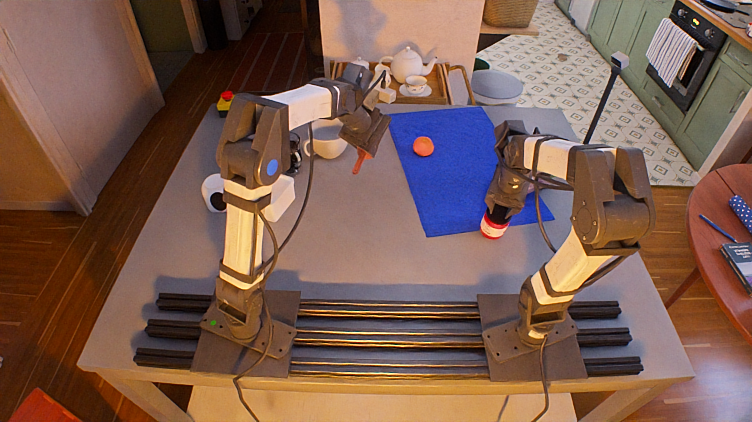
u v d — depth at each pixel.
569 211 1.107
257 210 0.640
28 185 2.117
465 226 1.062
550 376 0.747
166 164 2.548
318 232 1.052
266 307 0.733
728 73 2.151
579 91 3.235
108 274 1.940
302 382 0.778
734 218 1.202
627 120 2.946
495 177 0.900
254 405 1.299
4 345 1.637
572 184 0.570
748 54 1.989
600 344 0.817
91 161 2.263
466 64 1.898
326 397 1.323
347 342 0.815
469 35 1.795
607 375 0.772
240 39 3.907
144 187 2.396
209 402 1.300
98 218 2.210
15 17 1.623
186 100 3.106
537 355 0.778
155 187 2.394
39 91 1.824
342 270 0.968
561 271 0.632
